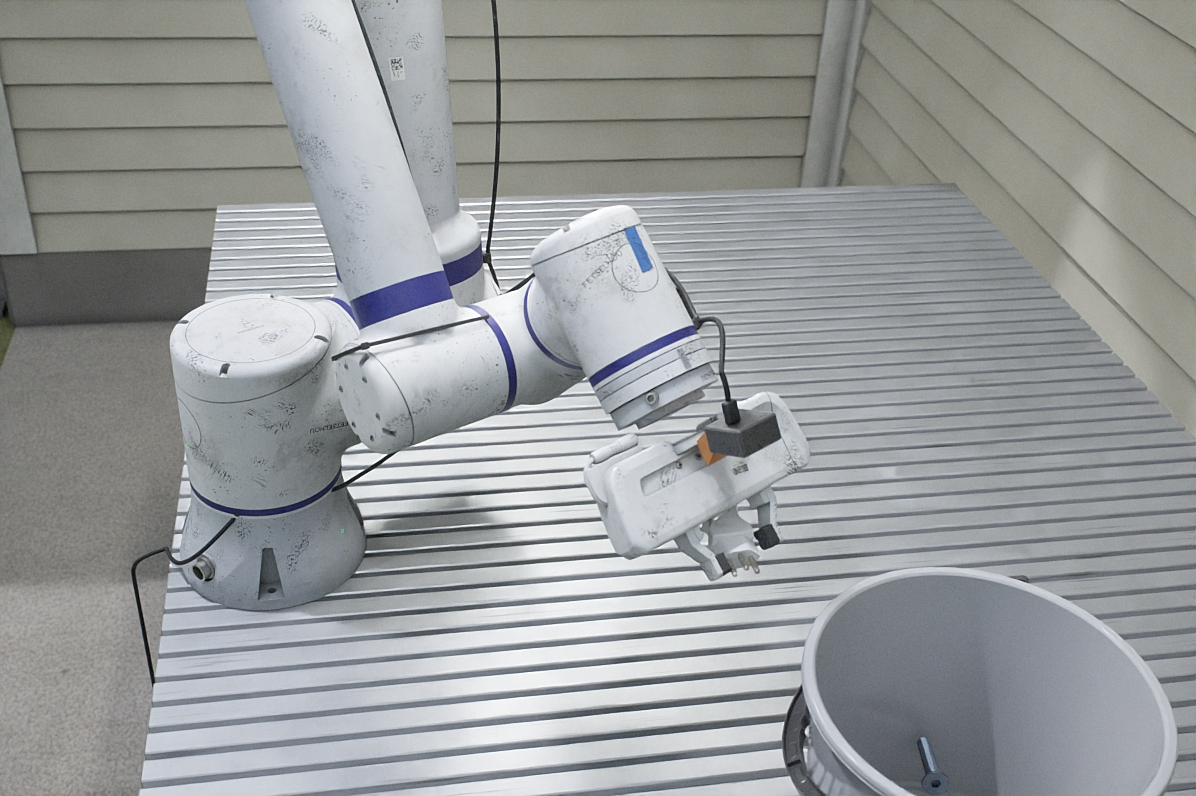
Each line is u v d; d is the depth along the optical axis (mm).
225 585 1383
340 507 1422
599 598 1447
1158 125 2081
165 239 3321
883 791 930
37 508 2793
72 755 2255
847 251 2159
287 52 1093
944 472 1661
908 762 1223
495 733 1269
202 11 3034
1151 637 1428
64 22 2995
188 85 3126
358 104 1100
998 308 2024
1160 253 2081
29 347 3311
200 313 1340
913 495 1624
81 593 2585
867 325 1960
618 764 1256
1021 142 2517
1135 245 2163
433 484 1588
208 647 1346
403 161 1128
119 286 3372
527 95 3275
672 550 1515
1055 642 1113
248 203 3303
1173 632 1445
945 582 1128
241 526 1358
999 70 2584
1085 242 2299
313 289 1967
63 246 3286
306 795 1204
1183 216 2031
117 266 3341
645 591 1453
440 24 1295
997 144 2602
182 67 3094
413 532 1518
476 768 1233
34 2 2965
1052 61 2382
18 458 2933
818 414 1756
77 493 2841
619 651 1370
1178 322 2050
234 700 1288
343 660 1342
